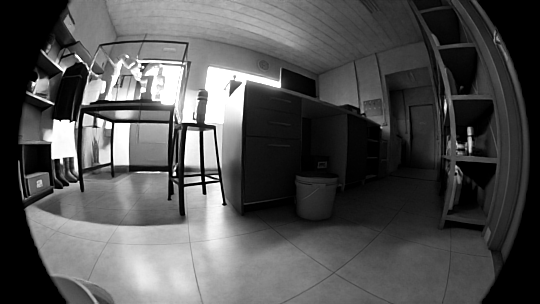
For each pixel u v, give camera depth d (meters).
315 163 1.528
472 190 0.584
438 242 0.397
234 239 0.672
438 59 0.463
